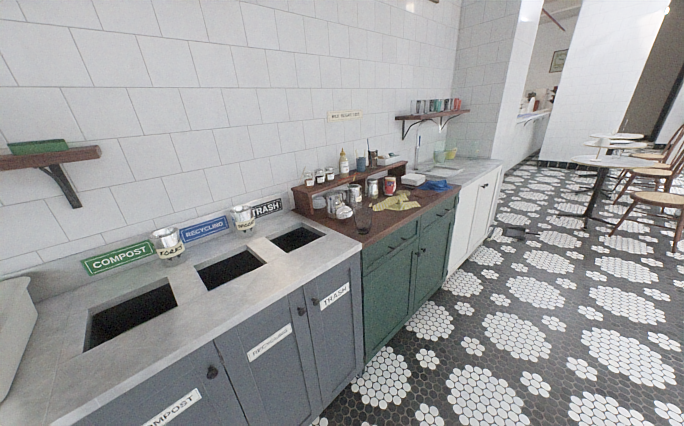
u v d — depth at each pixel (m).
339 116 1.427
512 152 4.452
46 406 0.475
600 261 2.147
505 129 2.292
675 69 6.237
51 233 0.761
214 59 0.933
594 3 3.945
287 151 1.256
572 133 4.629
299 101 1.227
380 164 1.689
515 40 1.857
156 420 0.600
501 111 2.074
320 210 1.324
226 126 1.025
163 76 0.845
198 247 1.031
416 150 1.922
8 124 0.654
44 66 0.669
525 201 3.496
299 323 0.854
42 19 0.646
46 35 0.657
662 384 1.226
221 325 0.634
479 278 2.051
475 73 2.087
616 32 3.879
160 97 0.854
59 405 0.475
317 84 1.273
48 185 0.731
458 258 2.014
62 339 0.625
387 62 1.587
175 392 0.615
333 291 0.957
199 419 0.686
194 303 0.715
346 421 1.173
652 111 6.710
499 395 1.231
